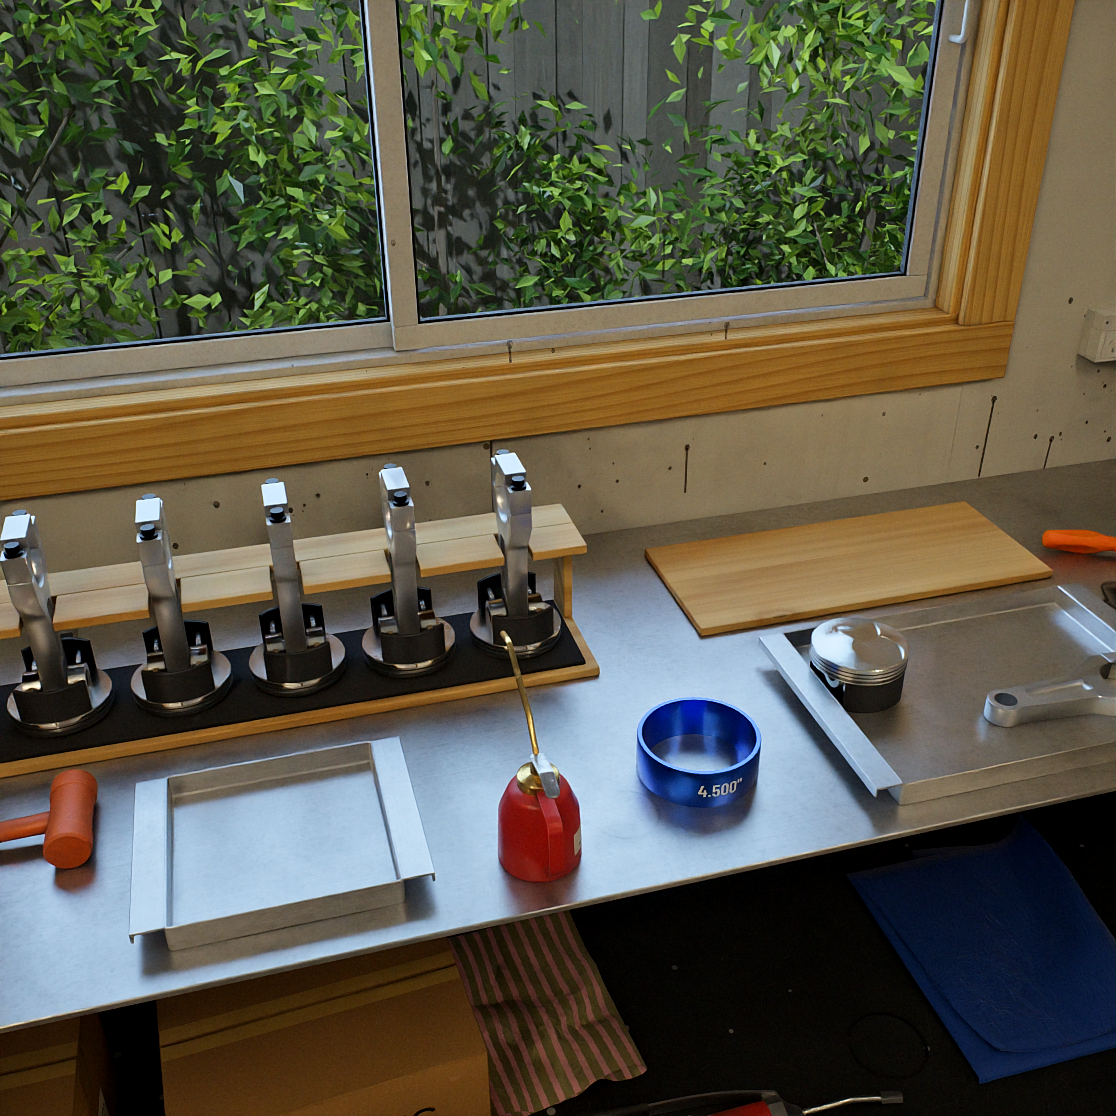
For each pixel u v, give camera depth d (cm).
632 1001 188.9
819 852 119.5
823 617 156.7
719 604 157.5
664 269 160.7
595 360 164.3
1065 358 185.9
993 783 127.0
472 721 138.3
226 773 127.4
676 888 209.8
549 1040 180.2
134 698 138.1
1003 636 151.6
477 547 142.6
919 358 176.4
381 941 109.8
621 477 174.7
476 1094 156.7
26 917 112.9
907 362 176.2
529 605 146.9
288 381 156.0
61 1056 153.1
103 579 137.1
